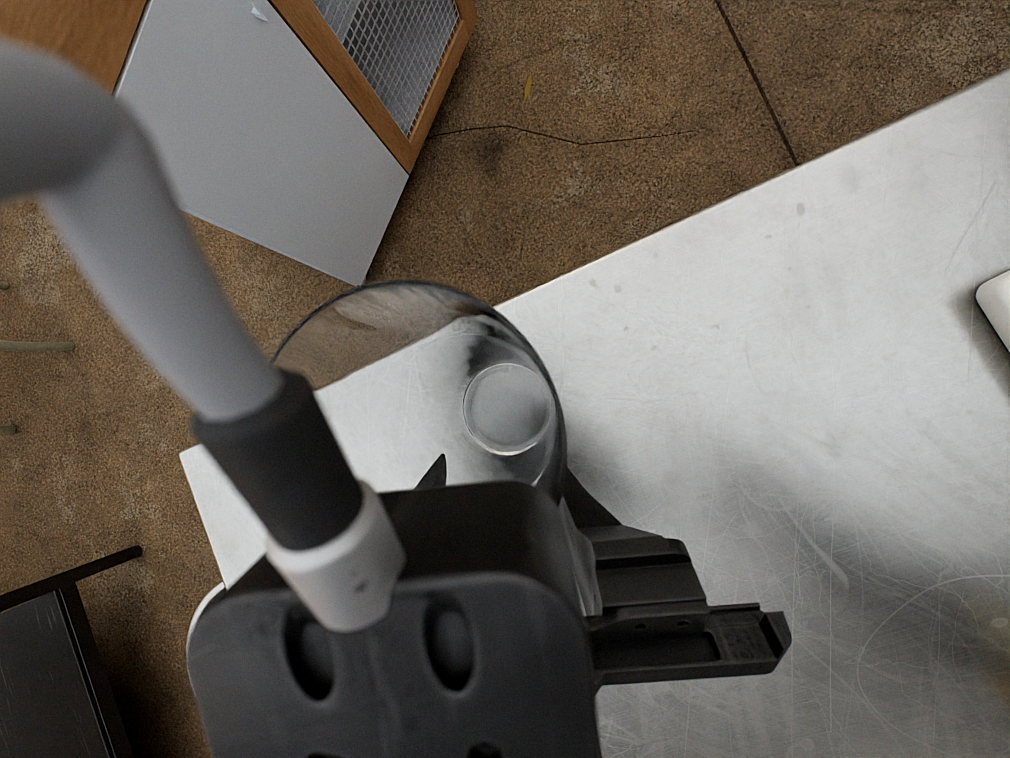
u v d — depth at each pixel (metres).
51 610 1.091
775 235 0.225
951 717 0.211
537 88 1.098
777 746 0.225
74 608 1.113
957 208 0.211
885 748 0.216
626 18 1.058
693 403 0.233
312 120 0.724
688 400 0.233
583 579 0.154
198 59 0.530
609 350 0.241
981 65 0.925
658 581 0.119
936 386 0.212
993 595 0.208
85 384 1.357
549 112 1.092
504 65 1.113
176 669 1.297
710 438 0.231
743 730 0.228
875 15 0.961
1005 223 0.207
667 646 0.126
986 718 0.209
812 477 0.222
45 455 1.386
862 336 0.218
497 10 1.116
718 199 1.020
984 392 0.209
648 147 1.049
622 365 0.239
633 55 1.055
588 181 1.075
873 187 0.217
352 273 1.025
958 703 0.211
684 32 1.034
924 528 0.213
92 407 1.352
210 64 0.544
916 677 0.214
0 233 1.419
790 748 0.224
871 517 0.217
